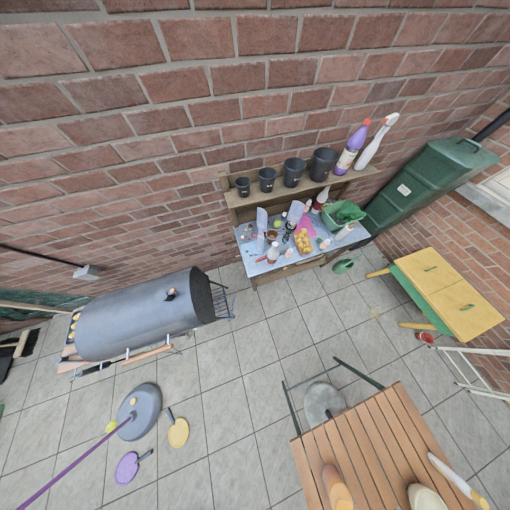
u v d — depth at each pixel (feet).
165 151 1.796
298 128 2.083
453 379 4.252
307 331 4.910
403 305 5.290
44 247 2.406
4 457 3.521
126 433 3.508
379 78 1.849
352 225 2.845
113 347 2.059
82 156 1.566
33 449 3.593
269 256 2.565
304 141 2.295
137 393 3.881
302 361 4.505
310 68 1.550
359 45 1.510
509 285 3.369
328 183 2.601
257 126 1.890
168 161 1.905
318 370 4.392
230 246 4.702
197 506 3.194
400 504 1.854
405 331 4.882
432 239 4.525
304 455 2.070
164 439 3.701
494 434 3.694
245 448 3.625
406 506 1.845
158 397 3.939
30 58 1.004
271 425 3.827
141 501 3.222
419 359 4.503
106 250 2.975
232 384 4.243
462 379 4.250
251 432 3.763
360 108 2.113
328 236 3.435
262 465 3.488
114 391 4.155
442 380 4.245
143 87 1.298
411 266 4.188
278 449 3.615
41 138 1.352
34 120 1.248
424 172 3.267
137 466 3.440
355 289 5.586
